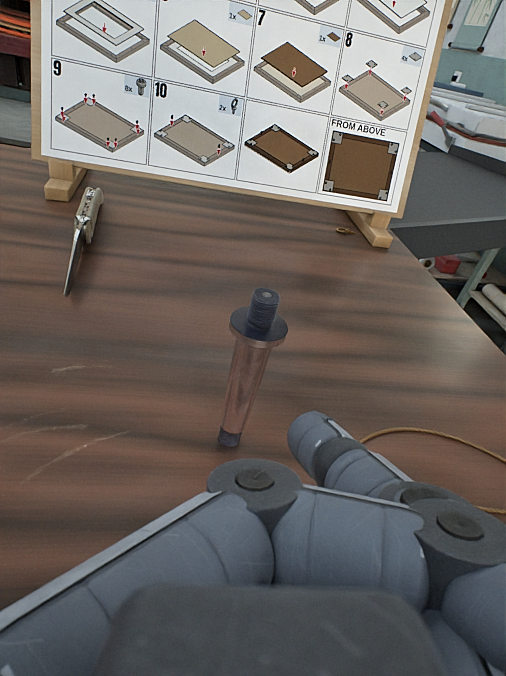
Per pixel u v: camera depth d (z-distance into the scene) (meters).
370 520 0.068
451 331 0.396
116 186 0.518
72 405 0.242
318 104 0.485
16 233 0.382
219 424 0.252
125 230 0.429
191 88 0.458
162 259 0.397
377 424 0.278
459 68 2.929
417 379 0.326
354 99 0.491
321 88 0.481
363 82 0.487
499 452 0.280
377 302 0.413
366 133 0.504
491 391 0.332
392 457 0.258
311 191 0.511
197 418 0.252
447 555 0.061
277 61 0.465
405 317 0.400
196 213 0.501
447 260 2.140
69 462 0.213
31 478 0.203
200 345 0.307
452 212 1.023
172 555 0.057
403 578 0.063
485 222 0.827
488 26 2.672
